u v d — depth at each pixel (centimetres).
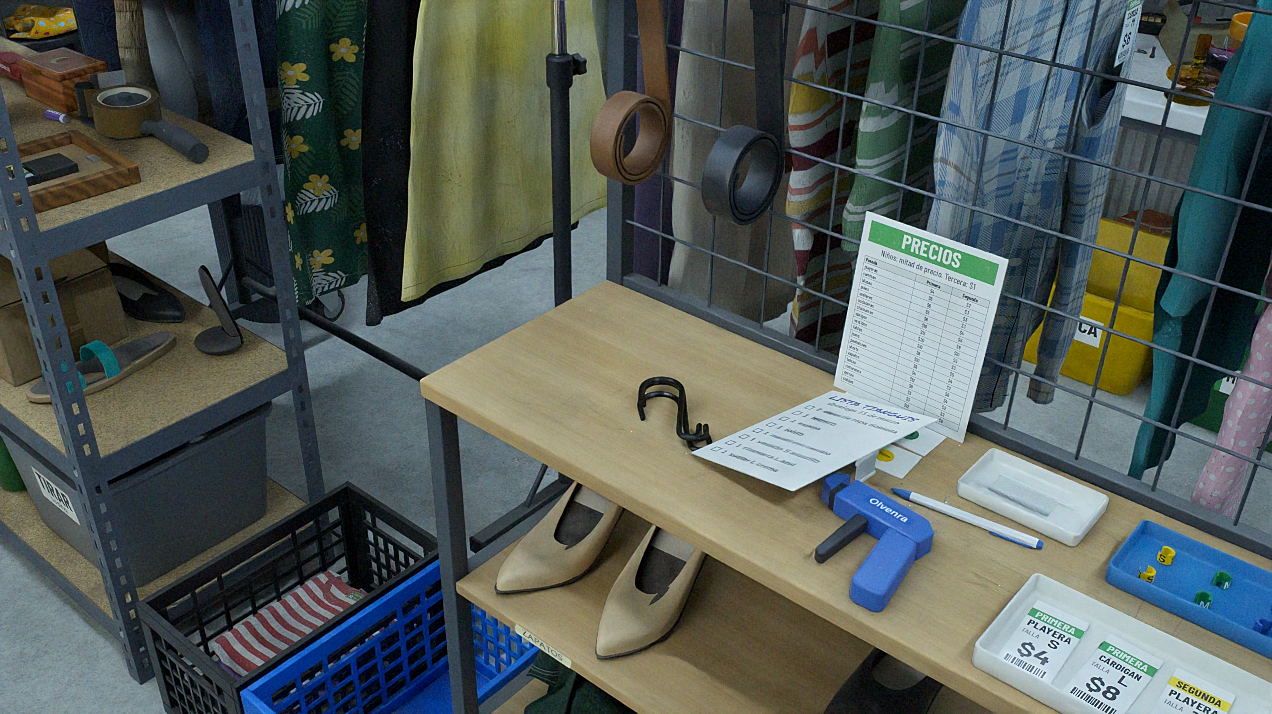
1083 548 108.7
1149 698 93.4
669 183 160.4
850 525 107.9
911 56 130.7
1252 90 107.5
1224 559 105.6
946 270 117.6
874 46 124.7
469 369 132.2
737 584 144.7
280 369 210.8
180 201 183.0
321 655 185.3
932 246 117.9
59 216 171.9
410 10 192.9
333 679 193.6
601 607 141.0
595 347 136.6
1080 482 116.9
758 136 120.3
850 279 158.7
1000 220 142.2
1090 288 327.9
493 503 254.7
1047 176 151.6
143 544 209.8
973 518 110.8
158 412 199.1
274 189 195.2
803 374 132.5
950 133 121.6
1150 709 92.5
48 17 372.6
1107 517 112.5
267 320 315.5
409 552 212.3
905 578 105.0
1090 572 106.0
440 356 303.7
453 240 205.6
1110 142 159.7
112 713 205.3
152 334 215.9
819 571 105.5
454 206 202.4
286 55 204.6
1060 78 141.6
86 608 214.3
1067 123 147.8
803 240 143.7
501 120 204.7
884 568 102.4
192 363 212.0
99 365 207.8
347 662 191.0
